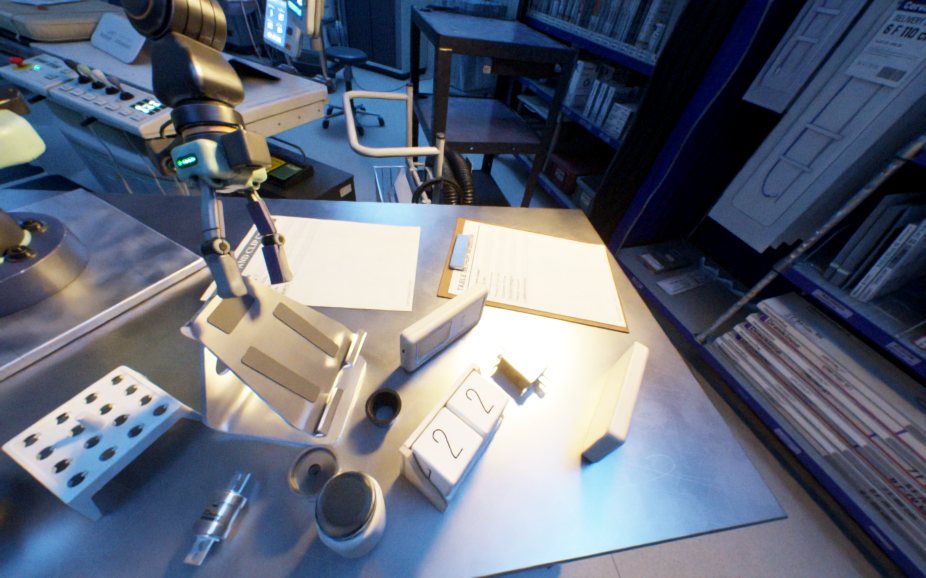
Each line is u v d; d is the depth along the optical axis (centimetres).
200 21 23.8
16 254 38.9
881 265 94.6
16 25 127.4
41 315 39.5
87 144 154.0
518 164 289.9
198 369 39.0
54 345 37.9
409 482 33.7
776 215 115.8
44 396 34.8
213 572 27.2
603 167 220.7
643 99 146.0
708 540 106.7
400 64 405.9
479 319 48.9
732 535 108.7
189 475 31.6
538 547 31.3
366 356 43.2
